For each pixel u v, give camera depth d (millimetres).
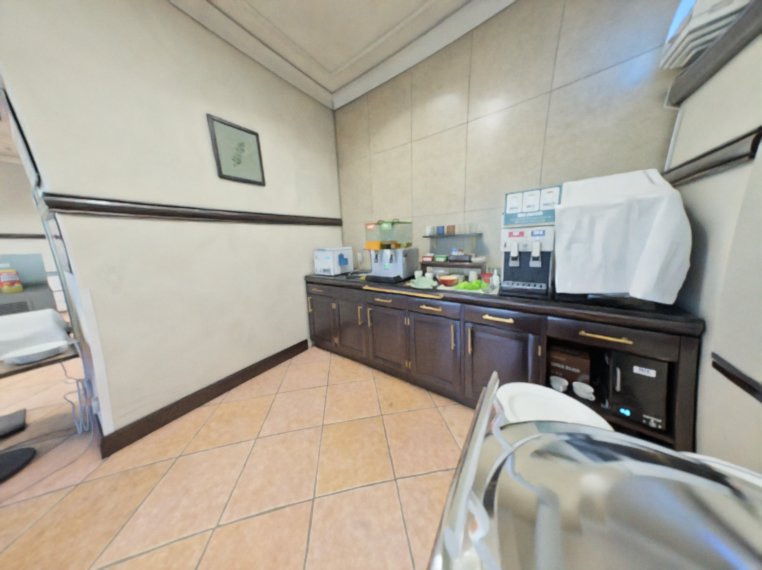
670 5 1510
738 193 997
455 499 183
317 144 2861
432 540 1099
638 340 1205
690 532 210
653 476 250
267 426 1736
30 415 2168
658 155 1562
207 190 1972
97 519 1324
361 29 2109
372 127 2737
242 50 2168
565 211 1282
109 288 1597
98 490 1460
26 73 1404
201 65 1945
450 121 2219
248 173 2211
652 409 1250
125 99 1638
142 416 1765
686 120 1419
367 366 2425
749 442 927
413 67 2366
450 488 284
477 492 272
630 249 1182
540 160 1869
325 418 1769
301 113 2667
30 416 2155
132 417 1729
